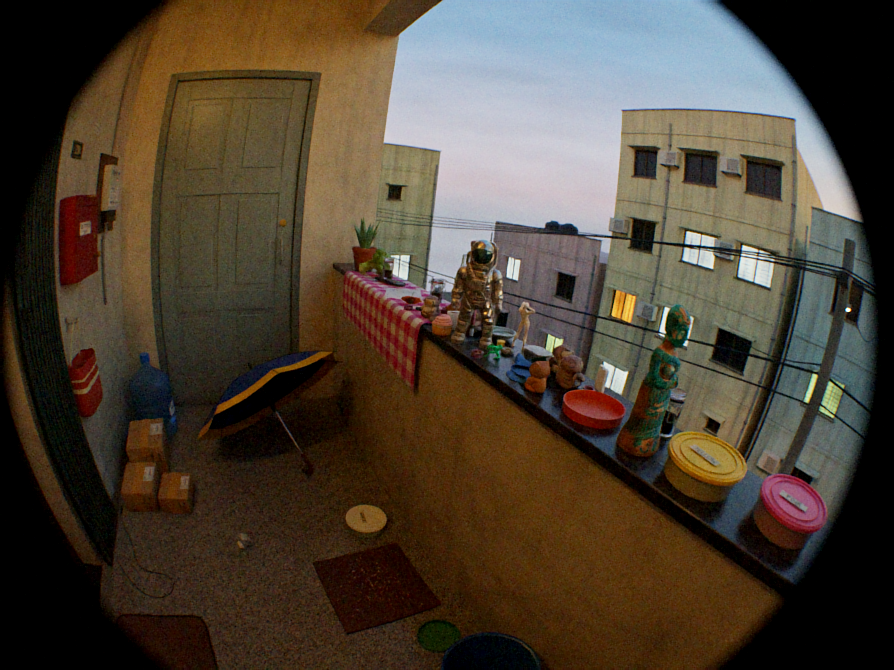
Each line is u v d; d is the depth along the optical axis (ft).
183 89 5.104
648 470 1.968
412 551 4.713
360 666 2.878
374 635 3.325
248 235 6.849
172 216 5.961
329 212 7.351
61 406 2.756
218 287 6.869
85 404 3.406
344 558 4.375
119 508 3.961
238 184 6.407
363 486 5.915
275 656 2.746
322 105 6.494
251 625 3.055
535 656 2.402
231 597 3.348
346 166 7.176
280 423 7.285
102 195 4.097
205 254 6.546
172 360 6.788
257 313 7.443
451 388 3.886
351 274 6.599
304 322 7.848
